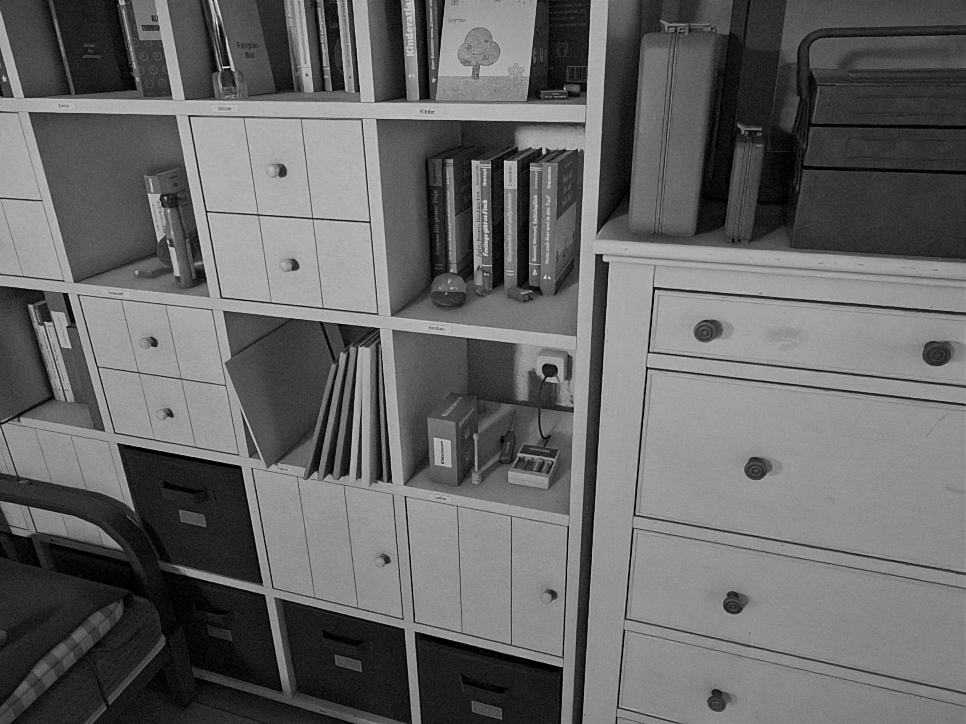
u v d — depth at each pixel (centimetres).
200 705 183.6
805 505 107.2
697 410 106.5
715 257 94.8
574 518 128.9
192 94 121.2
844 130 86.3
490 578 141.3
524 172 131.1
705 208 116.3
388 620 155.3
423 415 144.6
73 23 135.2
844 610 112.3
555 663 144.8
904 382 95.5
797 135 96.7
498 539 136.7
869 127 94.3
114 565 180.7
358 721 173.1
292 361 155.8
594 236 107.0
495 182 130.8
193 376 144.6
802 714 123.0
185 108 120.2
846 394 98.6
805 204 91.0
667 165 92.9
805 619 115.2
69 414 167.7
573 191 139.5
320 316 128.6
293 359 156.2
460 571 143.2
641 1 124.8
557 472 142.1
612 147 112.0
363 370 127.0
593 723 139.3
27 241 144.0
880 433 99.4
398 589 150.7
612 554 121.7
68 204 141.2
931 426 96.8
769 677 122.0
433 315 124.3
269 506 152.9
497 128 149.1
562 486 137.6
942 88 81.7
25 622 144.4
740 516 111.4
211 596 172.9
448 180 130.0
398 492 139.6
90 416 166.7
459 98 109.8
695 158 91.4
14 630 142.4
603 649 130.9
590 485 134.2
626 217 111.3
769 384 101.5
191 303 136.9
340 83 140.0
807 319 96.3
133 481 164.0
